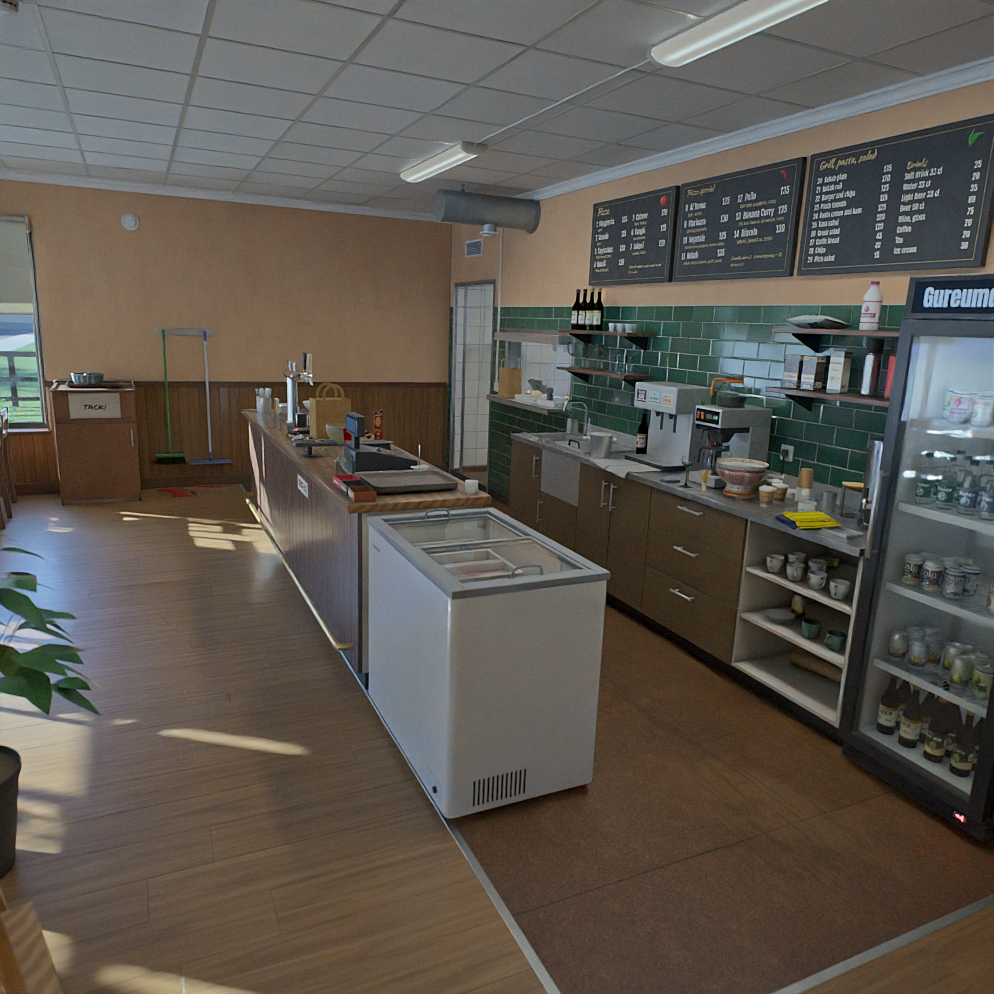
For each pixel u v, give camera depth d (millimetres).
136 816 2650
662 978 2074
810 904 2365
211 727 3236
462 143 4746
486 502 3632
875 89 3458
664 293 5018
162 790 2799
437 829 2645
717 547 3827
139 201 6937
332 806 2746
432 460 8719
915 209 3346
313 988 2000
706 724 3423
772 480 3956
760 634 3836
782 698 3595
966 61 3067
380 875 2416
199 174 6289
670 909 2322
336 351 7989
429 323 8355
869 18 2691
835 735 3326
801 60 3129
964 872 2535
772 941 2215
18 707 3335
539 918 2266
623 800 2849
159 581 4950
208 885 2345
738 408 4086
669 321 4987
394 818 2694
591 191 5729
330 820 2670
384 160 5438
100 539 5796
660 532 4244
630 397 5433
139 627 4223
